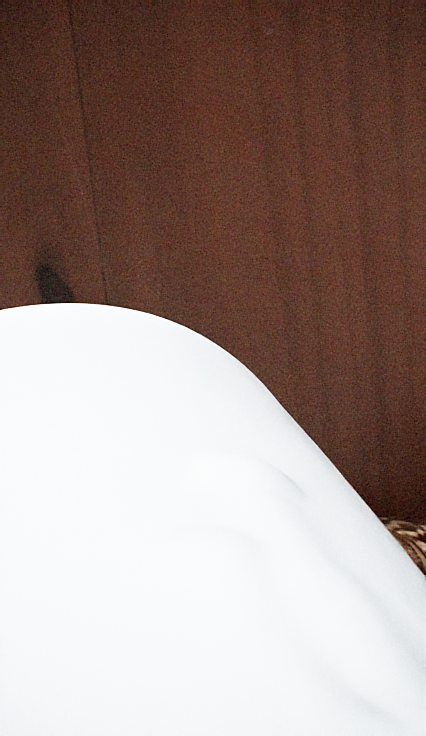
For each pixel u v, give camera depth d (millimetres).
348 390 222
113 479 100
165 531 94
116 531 95
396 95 194
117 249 230
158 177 219
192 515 96
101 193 226
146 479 99
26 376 111
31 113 225
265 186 211
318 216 209
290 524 96
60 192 230
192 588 89
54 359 113
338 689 82
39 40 218
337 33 194
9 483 101
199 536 92
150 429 105
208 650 85
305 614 88
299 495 101
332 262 212
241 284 222
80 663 87
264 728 79
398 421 220
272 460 105
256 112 206
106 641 87
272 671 83
